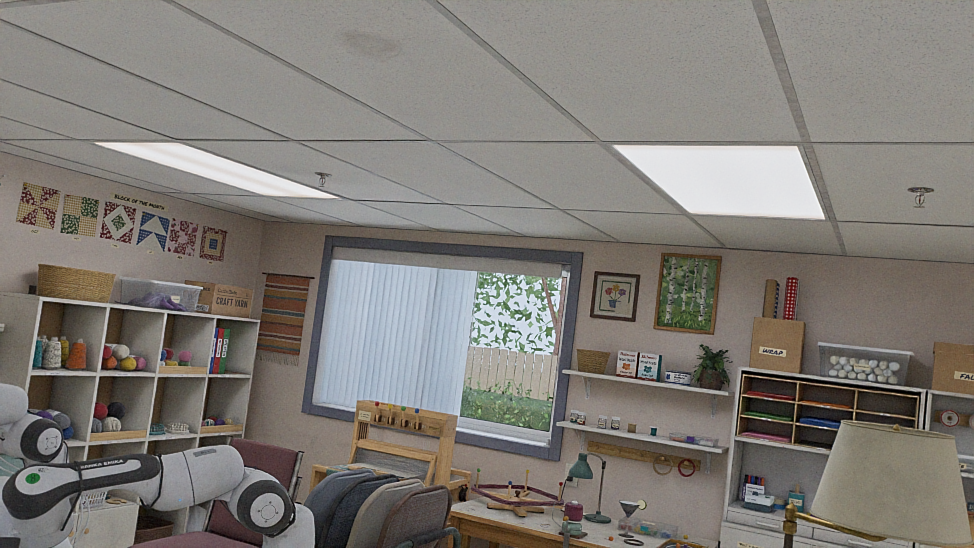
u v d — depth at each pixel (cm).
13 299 421.6
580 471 429.7
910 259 413.4
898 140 216.4
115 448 489.0
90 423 444.7
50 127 343.2
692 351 457.8
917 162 235.6
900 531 171.0
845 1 140.7
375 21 176.9
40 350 423.6
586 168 295.5
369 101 241.8
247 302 550.7
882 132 211.2
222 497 167.3
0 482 153.1
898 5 139.8
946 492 173.7
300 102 253.3
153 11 188.6
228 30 194.3
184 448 518.4
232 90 248.8
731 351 448.6
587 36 170.5
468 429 525.9
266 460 330.2
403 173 349.0
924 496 172.4
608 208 373.3
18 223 437.0
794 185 283.7
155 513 522.7
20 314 417.8
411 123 261.8
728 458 442.8
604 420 475.2
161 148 361.6
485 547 498.5
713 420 448.5
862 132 213.3
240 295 543.9
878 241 372.5
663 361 464.2
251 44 202.1
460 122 253.0
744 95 195.5
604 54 179.6
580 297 490.4
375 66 207.8
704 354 442.1
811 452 423.8
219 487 164.4
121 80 252.9
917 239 355.2
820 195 292.0
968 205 281.5
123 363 469.5
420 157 312.2
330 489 278.7
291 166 365.5
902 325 413.5
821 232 369.4
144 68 236.5
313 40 194.0
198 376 511.7
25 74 259.4
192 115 288.5
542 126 245.9
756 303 445.7
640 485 461.8
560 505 418.3
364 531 265.8
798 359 406.0
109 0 184.9
